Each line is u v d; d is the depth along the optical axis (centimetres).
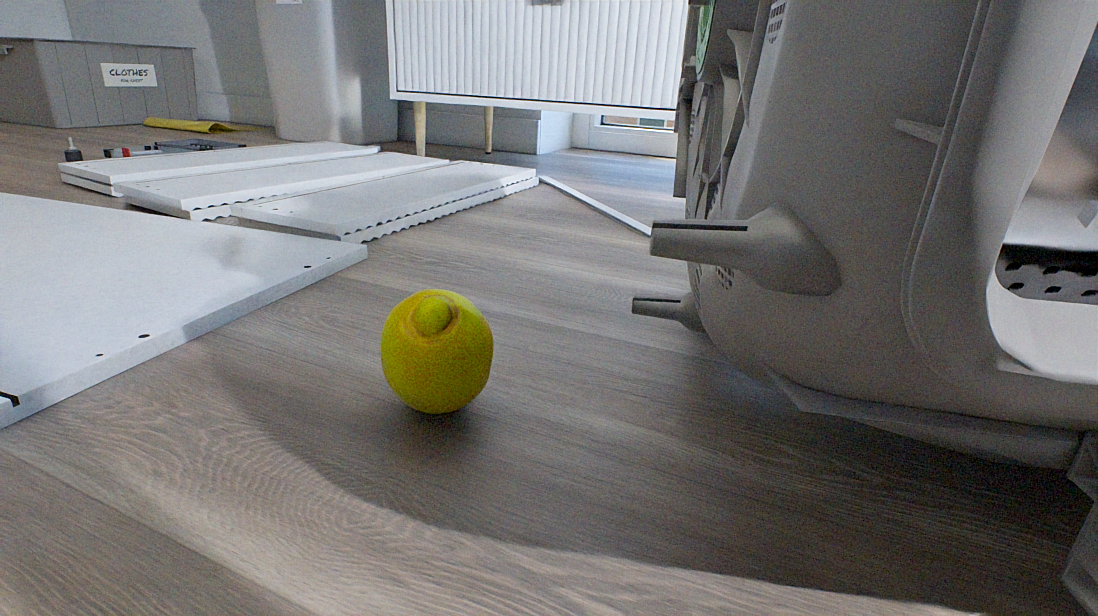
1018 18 13.0
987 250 15.6
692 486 33.4
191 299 51.6
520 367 46.0
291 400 39.9
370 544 28.2
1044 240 20.3
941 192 15.0
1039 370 17.9
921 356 18.8
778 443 37.9
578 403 41.3
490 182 102.9
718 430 39.0
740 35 32.7
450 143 177.6
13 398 36.1
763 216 22.7
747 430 39.1
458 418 38.8
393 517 30.0
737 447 37.2
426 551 28.0
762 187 23.8
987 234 15.4
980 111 13.9
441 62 121.6
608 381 44.5
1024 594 27.2
